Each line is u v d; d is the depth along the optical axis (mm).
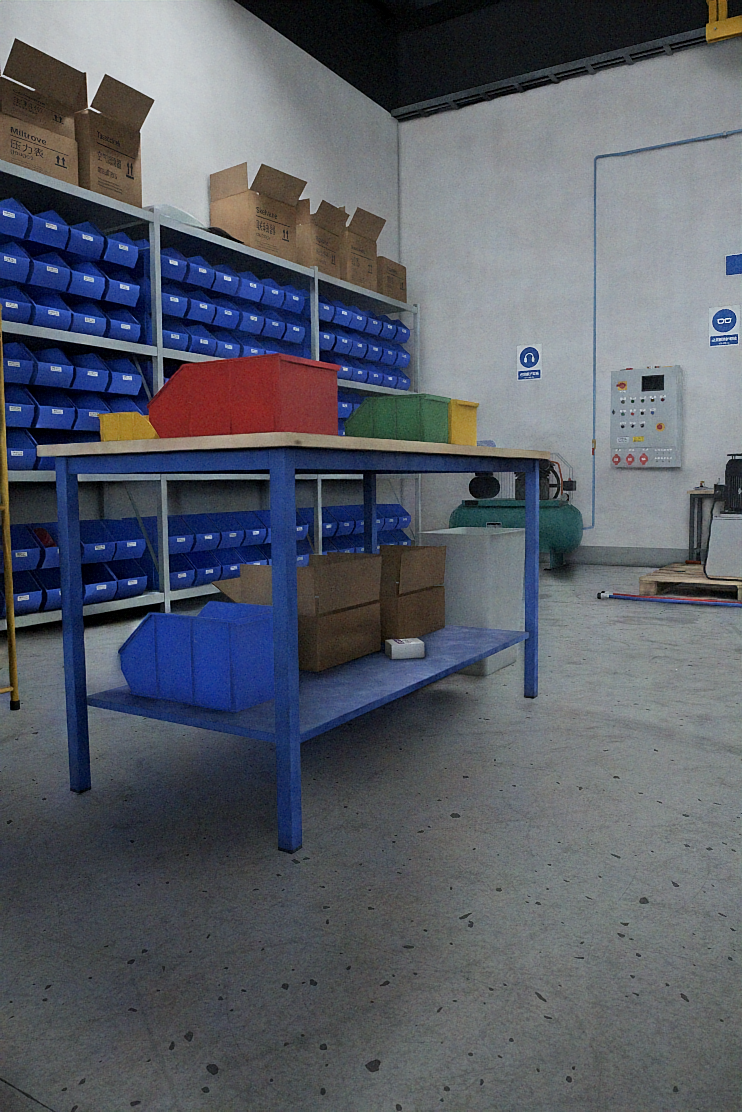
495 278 7110
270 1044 1038
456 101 7031
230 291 4951
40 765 2097
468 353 7297
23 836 1669
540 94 6772
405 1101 937
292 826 1580
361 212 6098
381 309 6804
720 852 1560
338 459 1684
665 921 1318
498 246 7072
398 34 7381
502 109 6952
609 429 6706
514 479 7167
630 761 2081
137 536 4442
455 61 7136
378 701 1875
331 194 6614
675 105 6235
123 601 4267
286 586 1539
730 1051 1007
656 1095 936
